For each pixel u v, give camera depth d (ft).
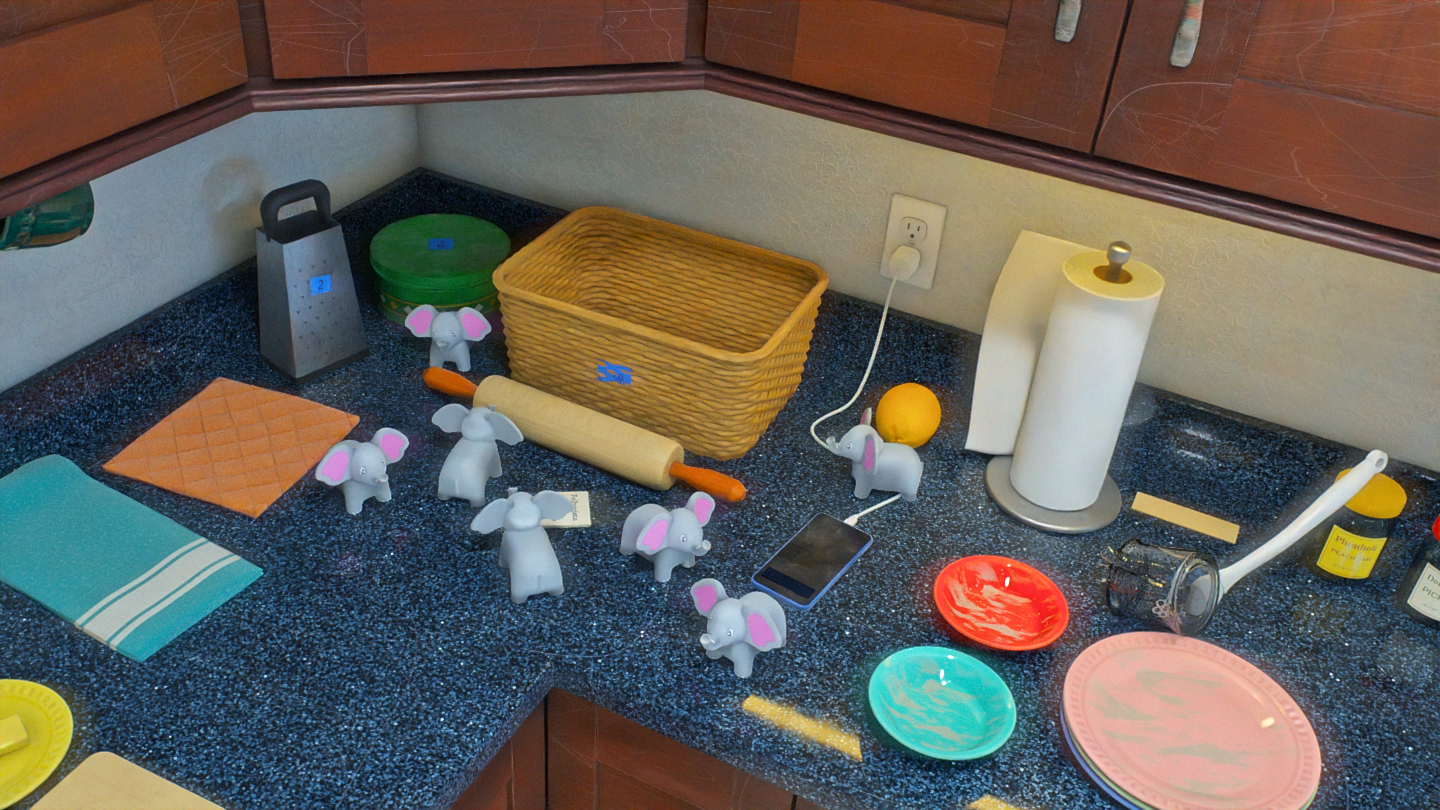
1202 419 4.871
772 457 4.948
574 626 4.115
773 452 4.976
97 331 4.701
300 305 4.993
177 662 3.870
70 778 3.451
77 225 3.713
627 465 4.654
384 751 3.648
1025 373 4.888
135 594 4.056
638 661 4.007
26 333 4.423
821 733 3.817
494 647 4.014
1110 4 3.323
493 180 5.990
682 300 5.523
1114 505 4.792
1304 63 3.211
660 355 4.708
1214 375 4.828
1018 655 4.147
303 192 4.872
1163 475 5.031
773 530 4.584
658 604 4.226
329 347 5.177
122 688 3.772
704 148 5.370
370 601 4.144
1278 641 4.289
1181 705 3.897
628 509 4.625
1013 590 4.336
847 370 5.509
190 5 3.288
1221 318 4.706
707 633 4.131
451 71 3.777
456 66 3.713
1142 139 3.456
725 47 3.896
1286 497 4.870
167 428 4.780
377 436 4.418
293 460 4.673
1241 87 3.276
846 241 5.276
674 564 4.293
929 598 4.344
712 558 4.435
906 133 3.752
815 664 4.050
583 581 4.293
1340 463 4.705
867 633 4.183
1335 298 4.481
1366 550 4.420
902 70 3.673
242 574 4.159
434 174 6.086
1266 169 3.347
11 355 4.395
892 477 4.714
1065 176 3.594
